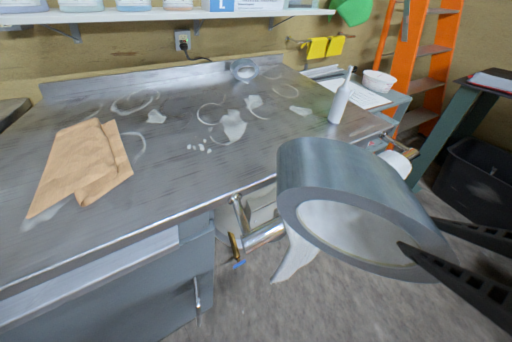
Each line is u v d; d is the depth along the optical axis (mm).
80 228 233
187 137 386
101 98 528
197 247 342
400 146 380
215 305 517
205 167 319
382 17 1089
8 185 285
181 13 386
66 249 214
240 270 584
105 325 324
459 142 801
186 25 663
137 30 607
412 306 520
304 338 469
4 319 194
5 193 273
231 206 575
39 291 213
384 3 1047
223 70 729
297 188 129
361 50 1135
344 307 517
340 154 140
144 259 240
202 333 474
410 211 106
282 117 454
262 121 438
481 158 810
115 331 345
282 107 495
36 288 215
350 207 156
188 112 469
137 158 335
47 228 233
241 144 369
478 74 687
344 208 156
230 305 518
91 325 307
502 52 937
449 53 980
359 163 132
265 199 546
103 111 469
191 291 404
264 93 566
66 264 204
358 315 504
